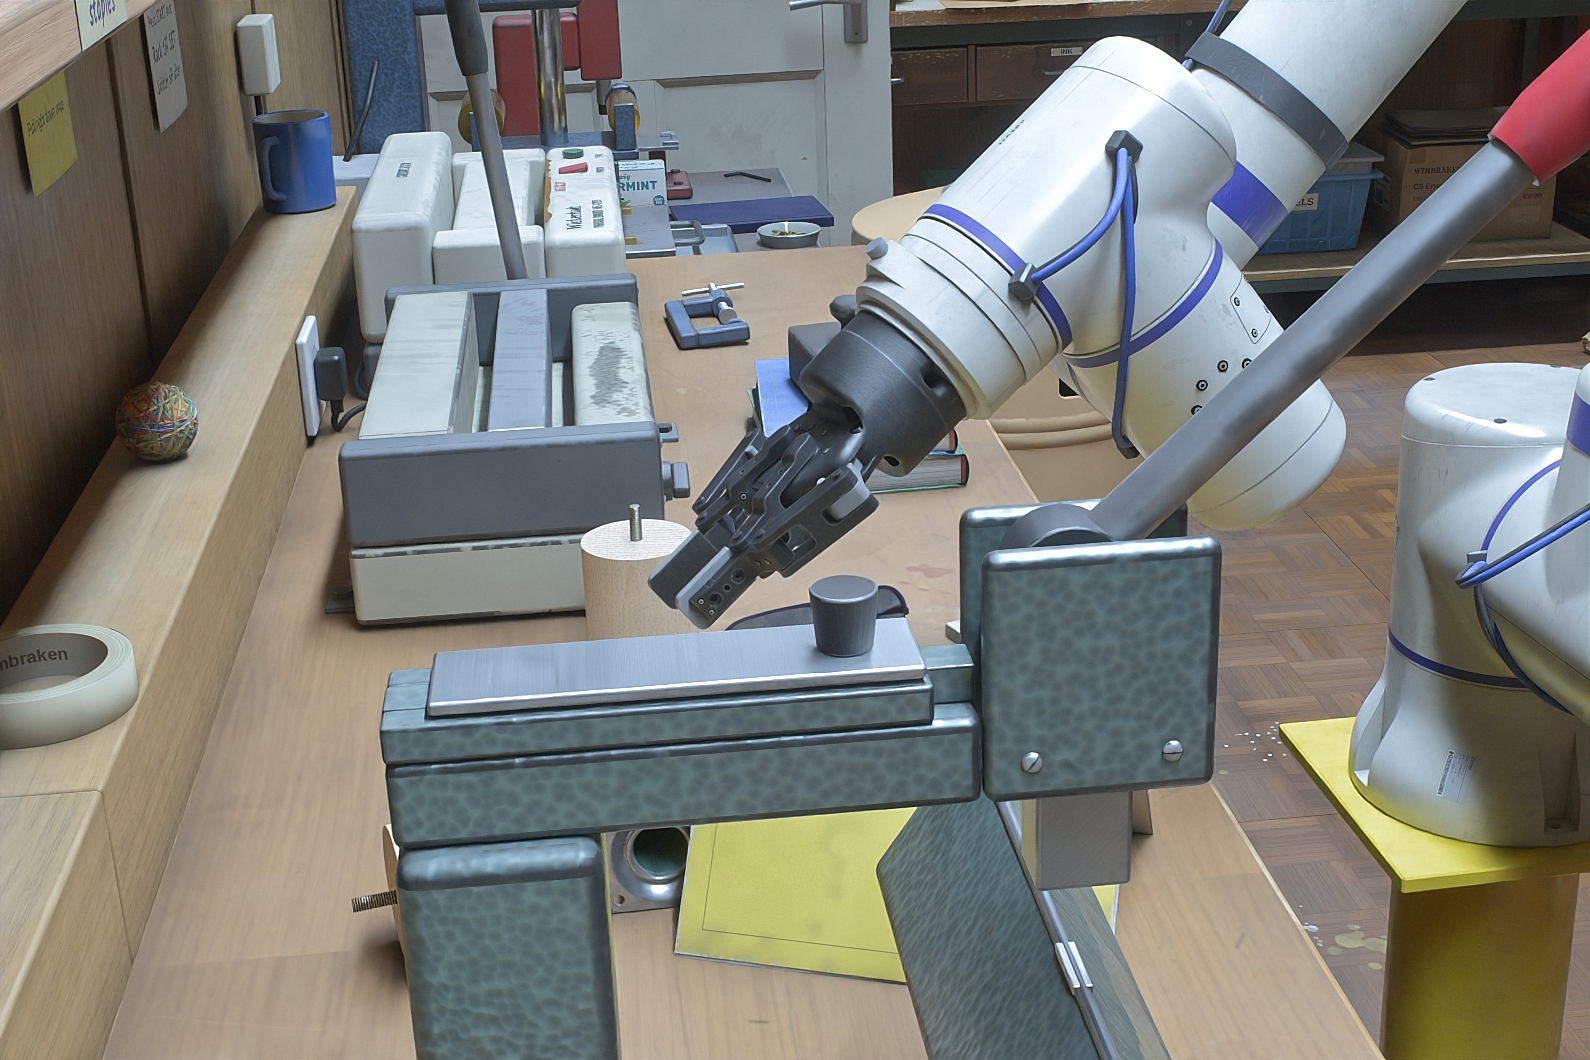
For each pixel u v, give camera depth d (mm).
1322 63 1203
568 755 655
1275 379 650
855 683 659
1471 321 5287
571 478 1404
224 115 2254
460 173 2232
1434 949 1494
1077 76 1077
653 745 658
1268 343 1108
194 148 2066
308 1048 980
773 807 668
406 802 654
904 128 5385
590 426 1415
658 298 2224
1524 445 1330
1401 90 5487
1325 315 647
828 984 1015
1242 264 1251
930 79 4691
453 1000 668
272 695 1341
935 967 815
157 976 1041
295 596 1494
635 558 1308
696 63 3570
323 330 1961
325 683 1356
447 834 659
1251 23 1224
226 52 2294
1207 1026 971
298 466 1741
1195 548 651
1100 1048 681
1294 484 1125
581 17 3071
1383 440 4469
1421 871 1382
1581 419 1223
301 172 2187
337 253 2111
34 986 874
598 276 1795
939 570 1497
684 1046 972
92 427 1574
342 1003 1014
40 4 579
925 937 836
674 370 1977
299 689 1348
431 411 1458
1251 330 1100
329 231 2122
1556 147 629
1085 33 4691
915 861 880
